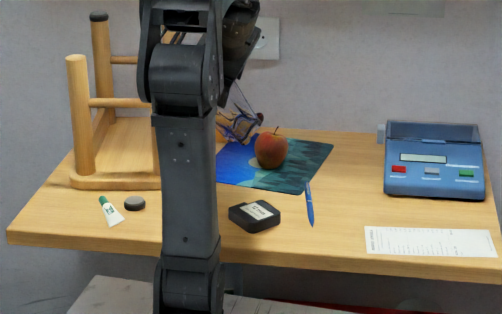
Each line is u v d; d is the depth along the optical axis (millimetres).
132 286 1250
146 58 914
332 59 1634
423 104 1641
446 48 1590
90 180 1460
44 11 1688
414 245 1299
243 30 1190
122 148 1574
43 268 1943
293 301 1677
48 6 1682
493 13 1550
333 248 1294
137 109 1743
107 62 1621
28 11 1693
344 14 1595
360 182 1489
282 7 1608
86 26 1687
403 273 1269
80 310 1197
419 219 1371
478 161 1461
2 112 1796
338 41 1618
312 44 1628
